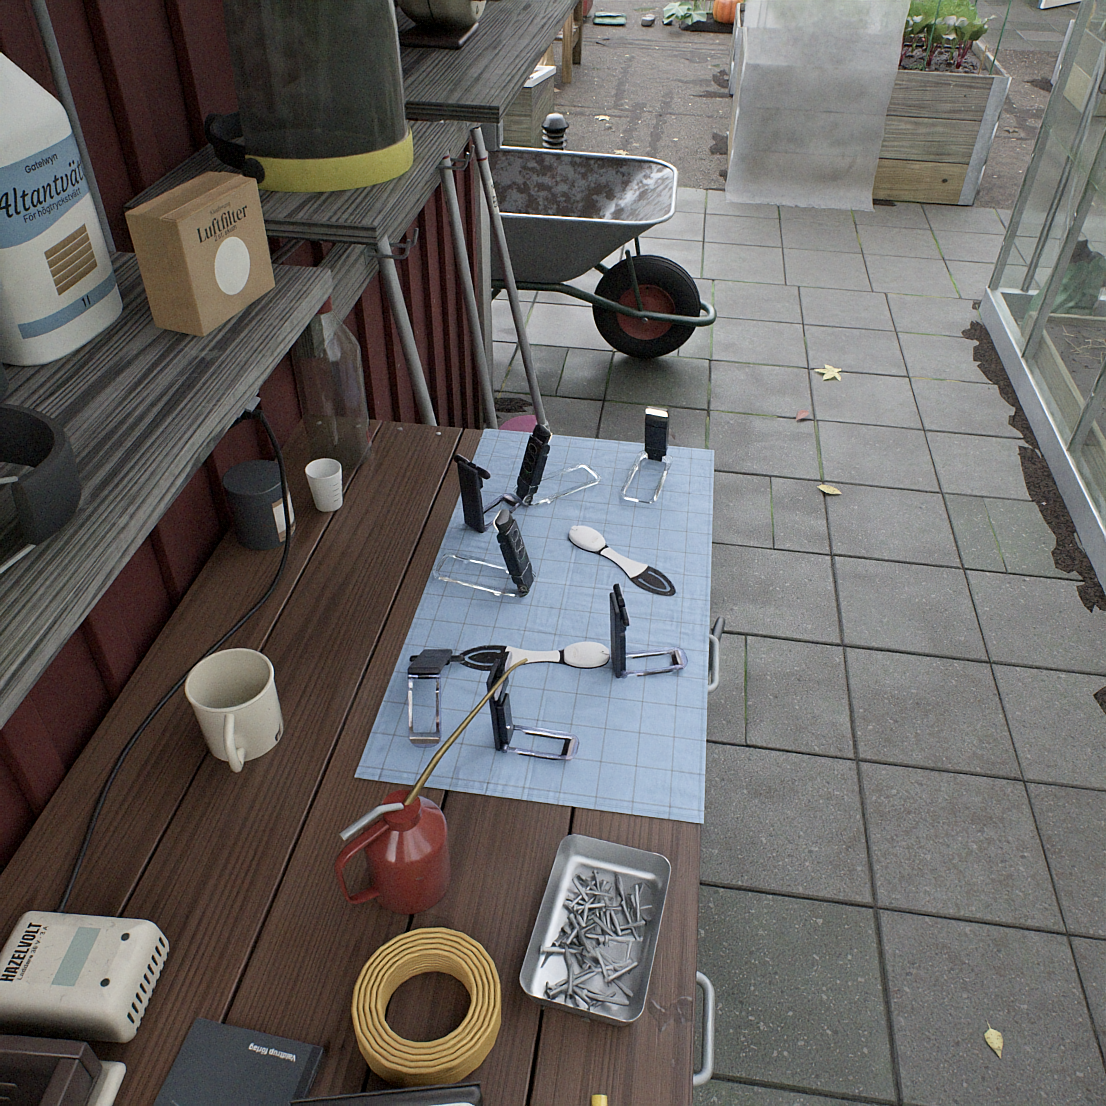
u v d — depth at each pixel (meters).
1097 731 2.135
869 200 4.702
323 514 1.250
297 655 1.054
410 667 0.948
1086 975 1.701
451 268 2.407
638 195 3.266
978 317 3.732
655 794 0.920
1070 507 2.754
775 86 4.460
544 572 1.168
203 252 0.709
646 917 0.821
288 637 1.075
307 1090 0.704
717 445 2.996
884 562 2.571
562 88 6.198
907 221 4.503
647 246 4.210
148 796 0.908
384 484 1.304
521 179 3.351
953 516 2.737
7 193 0.625
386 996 0.753
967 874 1.851
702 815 0.903
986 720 2.153
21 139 0.625
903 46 4.899
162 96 1.026
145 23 0.980
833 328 3.634
